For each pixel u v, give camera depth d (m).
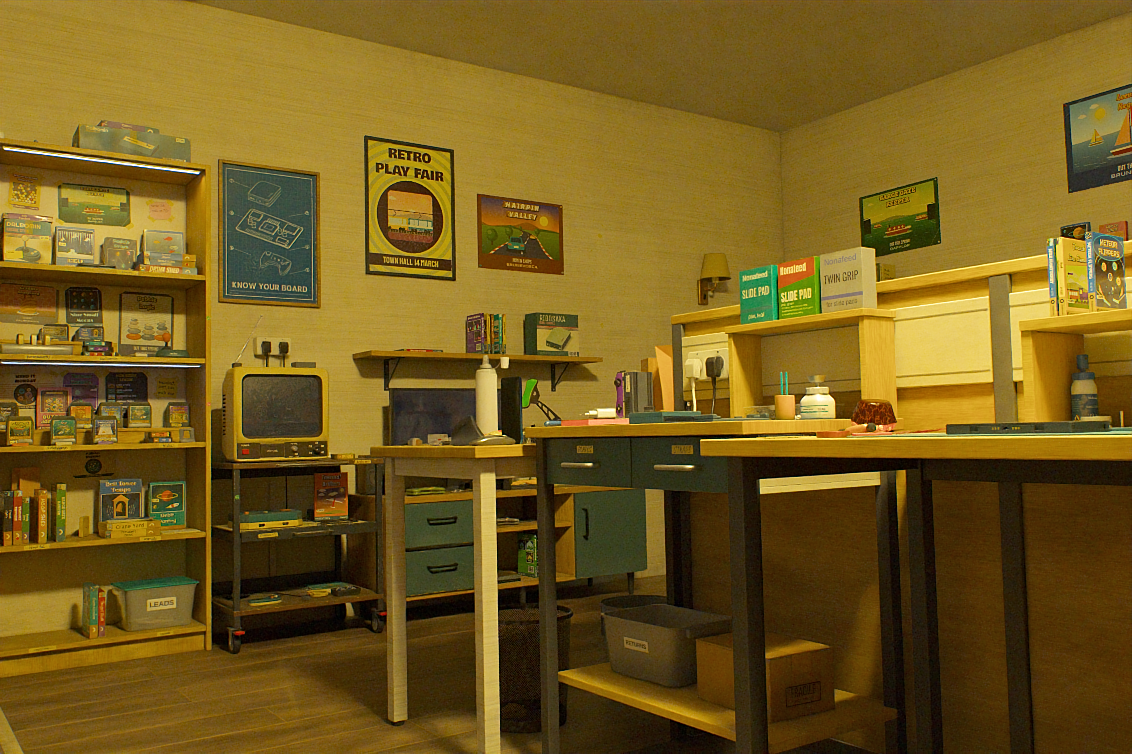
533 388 2.889
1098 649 1.671
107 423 3.554
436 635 3.814
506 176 4.878
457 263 4.691
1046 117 4.656
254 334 4.119
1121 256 1.581
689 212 5.563
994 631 1.826
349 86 4.429
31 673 3.330
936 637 1.862
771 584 2.278
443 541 4.054
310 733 2.585
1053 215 4.621
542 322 4.759
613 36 4.503
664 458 1.930
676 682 2.112
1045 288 1.756
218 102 4.091
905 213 5.282
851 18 4.363
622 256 5.268
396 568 2.655
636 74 4.990
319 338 4.279
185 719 2.741
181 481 3.819
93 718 2.771
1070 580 1.711
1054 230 4.617
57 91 3.746
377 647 3.618
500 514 4.706
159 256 3.657
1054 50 4.629
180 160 3.709
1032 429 1.280
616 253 5.246
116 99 3.864
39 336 3.578
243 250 4.111
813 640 2.175
